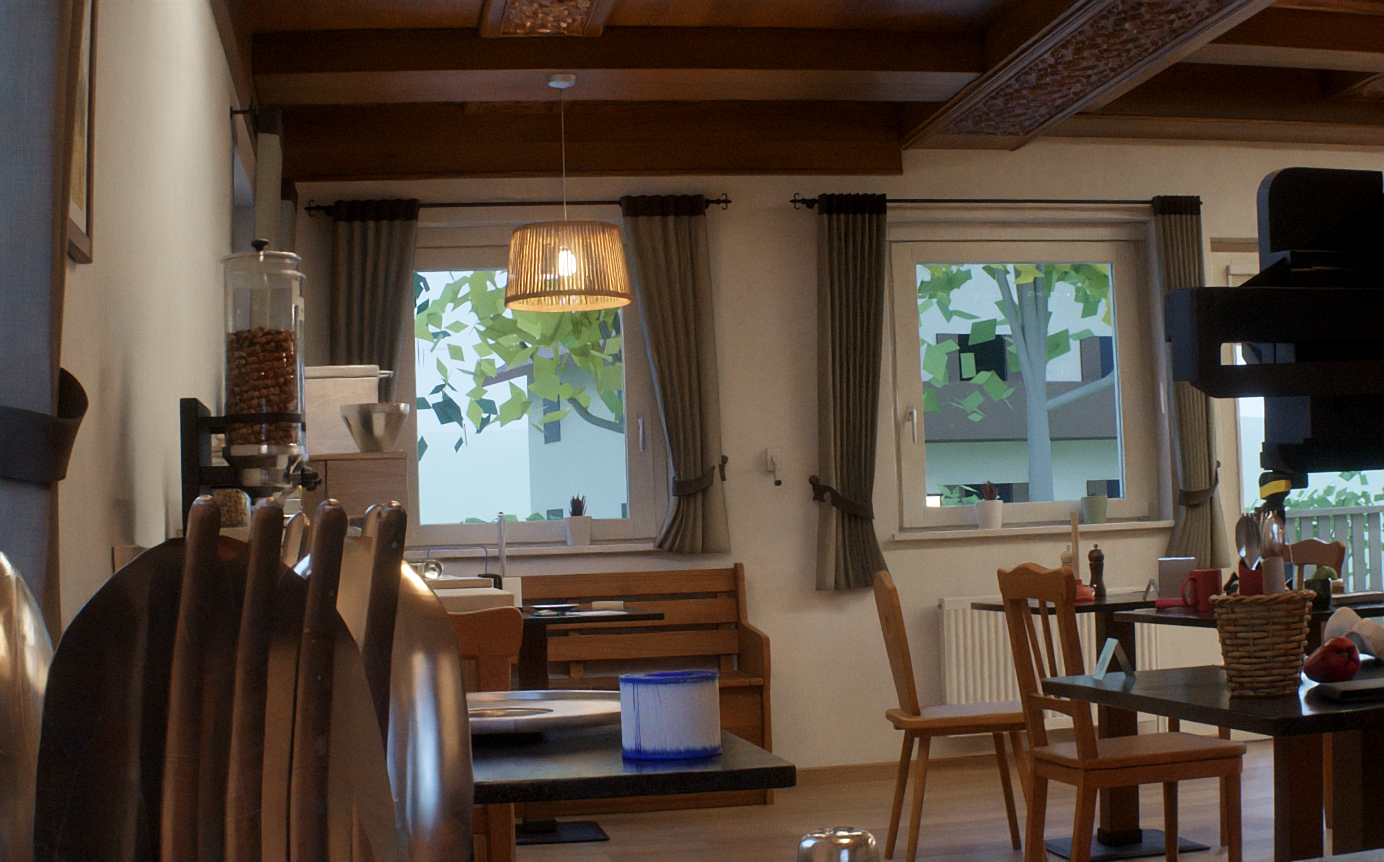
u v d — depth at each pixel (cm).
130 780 18.8
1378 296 35.9
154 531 354.4
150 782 19.0
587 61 650.0
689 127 773.1
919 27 664.9
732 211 776.5
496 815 287.4
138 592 18.6
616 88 679.1
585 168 764.9
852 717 769.1
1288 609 227.4
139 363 338.3
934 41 671.0
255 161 699.4
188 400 308.8
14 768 20.2
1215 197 812.4
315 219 748.8
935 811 671.3
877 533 776.4
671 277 761.0
